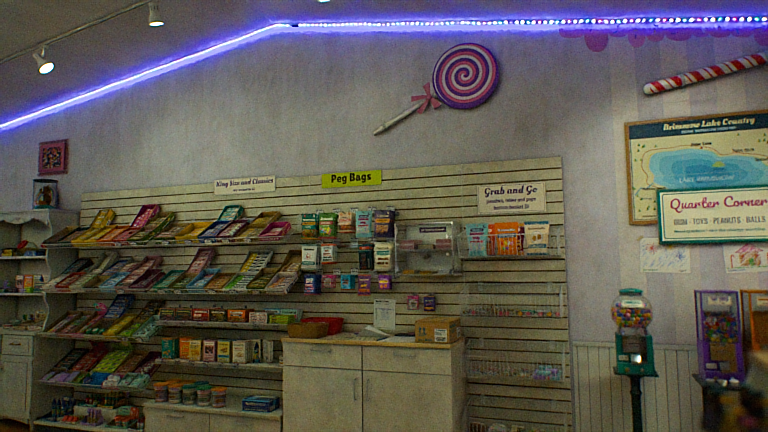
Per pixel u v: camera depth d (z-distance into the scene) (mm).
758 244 3246
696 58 3442
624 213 3518
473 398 3745
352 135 4247
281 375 4280
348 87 4292
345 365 3663
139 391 4324
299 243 4330
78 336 4574
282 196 4418
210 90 4765
